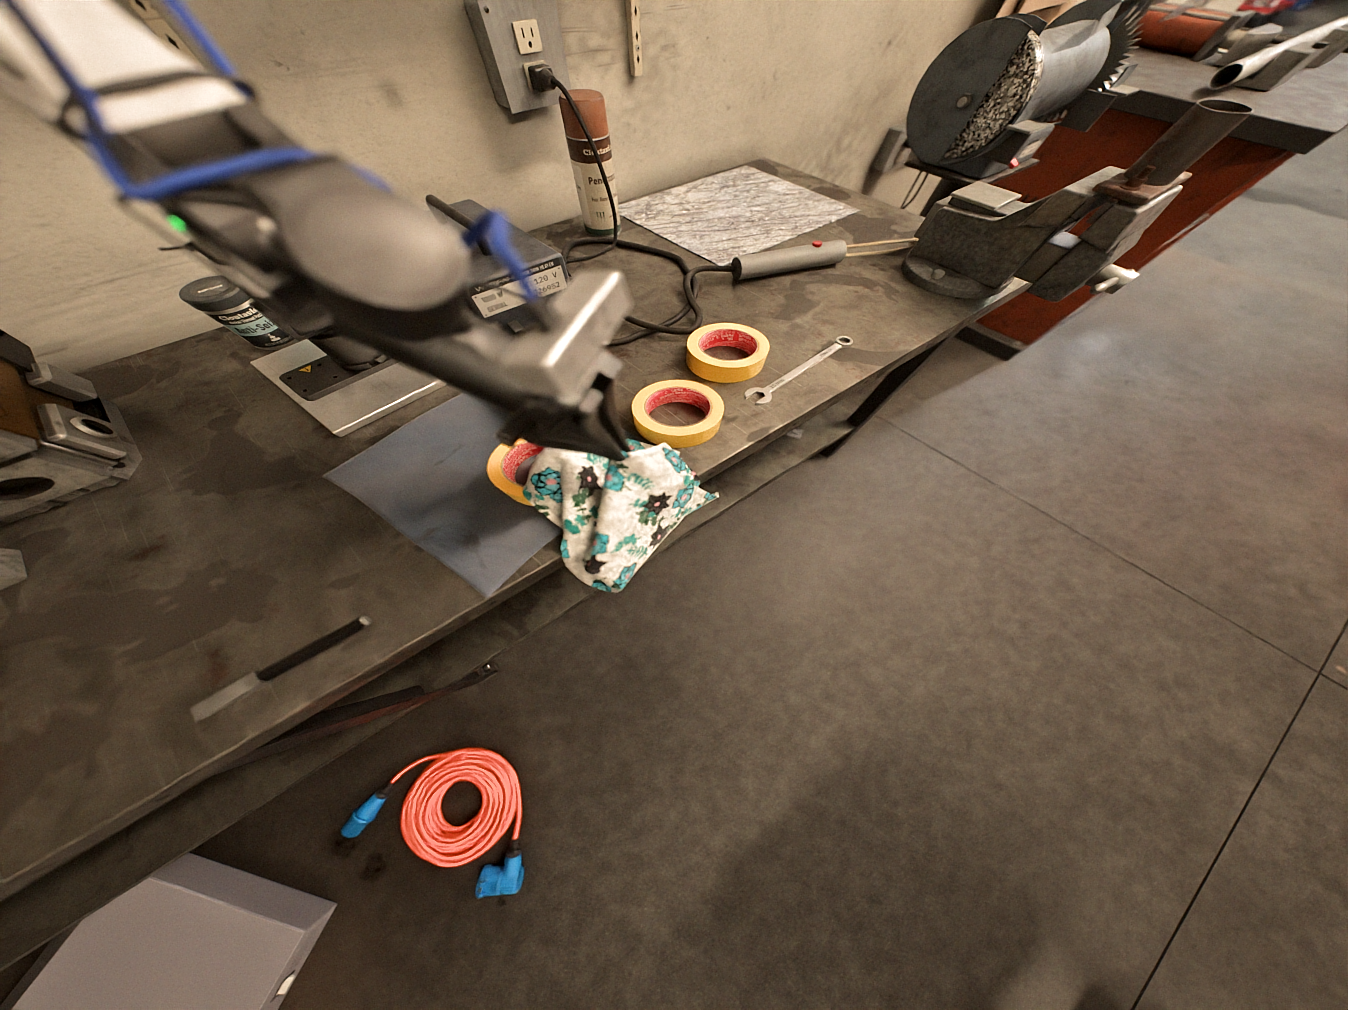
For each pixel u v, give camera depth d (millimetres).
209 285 483
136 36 157
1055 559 1284
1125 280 521
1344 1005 802
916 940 843
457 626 396
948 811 953
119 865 704
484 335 223
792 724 1042
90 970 754
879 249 699
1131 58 1165
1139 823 945
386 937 838
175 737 321
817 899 873
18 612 370
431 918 853
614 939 839
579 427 264
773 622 1174
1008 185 1382
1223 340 1842
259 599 378
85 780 306
